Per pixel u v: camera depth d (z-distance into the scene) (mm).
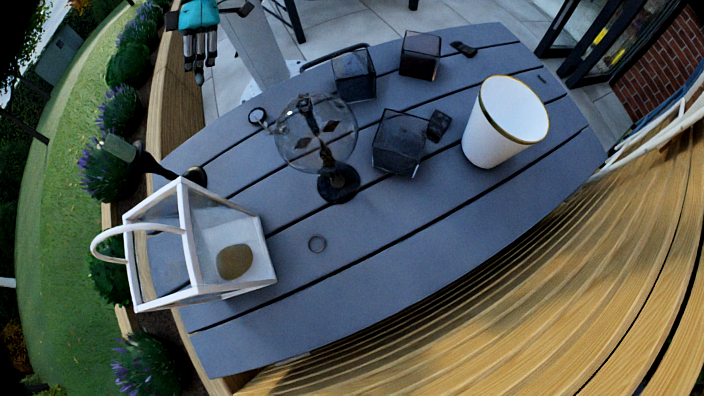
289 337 364
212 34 236
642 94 809
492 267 646
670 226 131
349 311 371
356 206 410
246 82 1181
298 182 425
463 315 435
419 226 398
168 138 726
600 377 91
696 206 85
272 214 414
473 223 393
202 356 355
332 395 337
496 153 331
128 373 328
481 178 411
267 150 444
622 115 1051
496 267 633
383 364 392
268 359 355
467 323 395
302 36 1176
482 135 320
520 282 409
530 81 463
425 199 407
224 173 439
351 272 386
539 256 469
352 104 457
